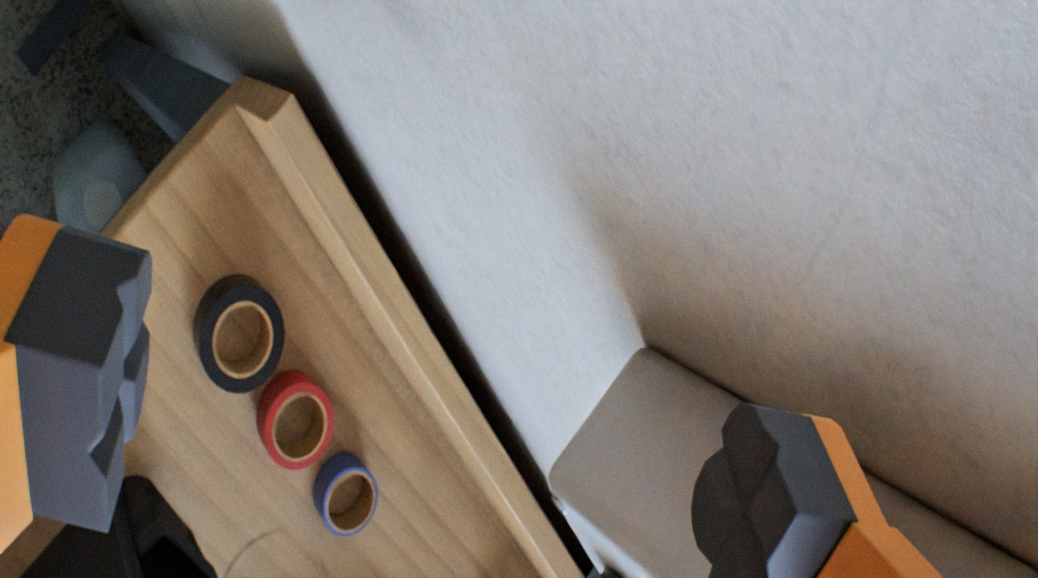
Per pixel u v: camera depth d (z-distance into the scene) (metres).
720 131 0.157
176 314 0.418
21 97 0.957
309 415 0.487
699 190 0.176
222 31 0.499
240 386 0.433
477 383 0.527
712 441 0.215
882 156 0.124
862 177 0.131
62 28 0.957
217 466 0.453
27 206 0.995
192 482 0.445
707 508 0.096
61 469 0.062
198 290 0.424
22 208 0.990
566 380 0.355
